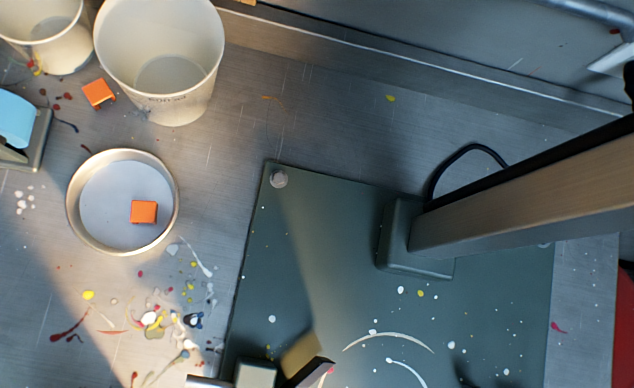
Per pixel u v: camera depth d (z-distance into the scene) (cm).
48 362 54.4
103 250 54.6
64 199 57.8
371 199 62.8
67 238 57.1
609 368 65.3
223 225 60.3
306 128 64.4
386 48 60.0
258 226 59.8
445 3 52.7
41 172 57.9
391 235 57.5
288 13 58.7
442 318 61.5
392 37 60.8
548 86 62.9
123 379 55.4
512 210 37.1
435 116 67.8
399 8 55.0
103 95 58.7
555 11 50.7
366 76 66.3
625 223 29.6
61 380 54.3
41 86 59.7
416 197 63.9
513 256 64.6
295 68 65.6
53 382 54.1
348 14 57.9
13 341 54.2
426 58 60.7
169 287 58.0
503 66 62.4
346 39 59.3
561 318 65.5
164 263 58.4
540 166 37.2
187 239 59.3
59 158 58.5
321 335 58.7
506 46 58.1
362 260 61.2
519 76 62.4
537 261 65.1
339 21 59.6
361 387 58.4
